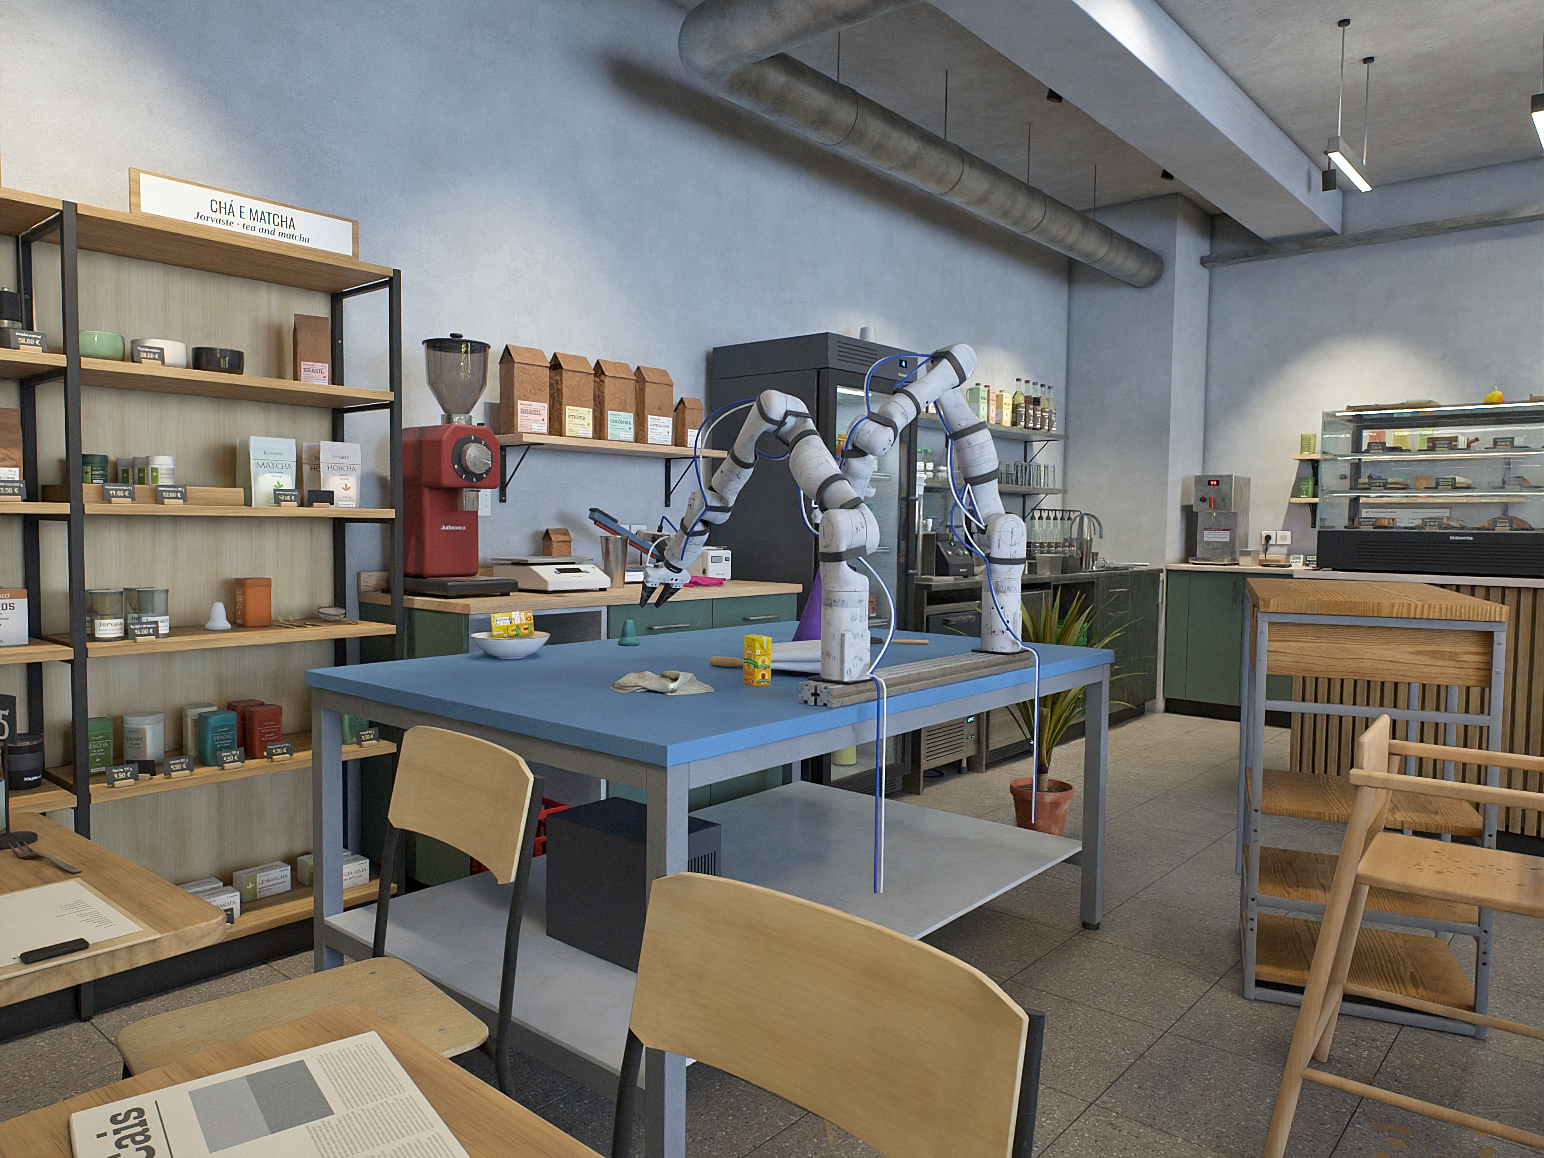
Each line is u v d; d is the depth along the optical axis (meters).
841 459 2.378
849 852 2.914
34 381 2.457
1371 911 2.463
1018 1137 0.739
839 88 3.919
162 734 2.657
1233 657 6.200
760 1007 0.935
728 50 3.308
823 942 0.904
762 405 2.310
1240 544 6.462
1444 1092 2.157
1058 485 6.785
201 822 2.878
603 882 2.175
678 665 2.543
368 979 1.587
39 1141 0.687
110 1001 2.452
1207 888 3.352
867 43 4.396
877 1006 0.854
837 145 4.071
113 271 2.659
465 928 2.341
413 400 3.315
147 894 1.132
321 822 2.384
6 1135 0.693
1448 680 2.398
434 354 3.364
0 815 1.346
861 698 2.050
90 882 1.167
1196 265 6.592
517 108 3.558
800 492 2.292
